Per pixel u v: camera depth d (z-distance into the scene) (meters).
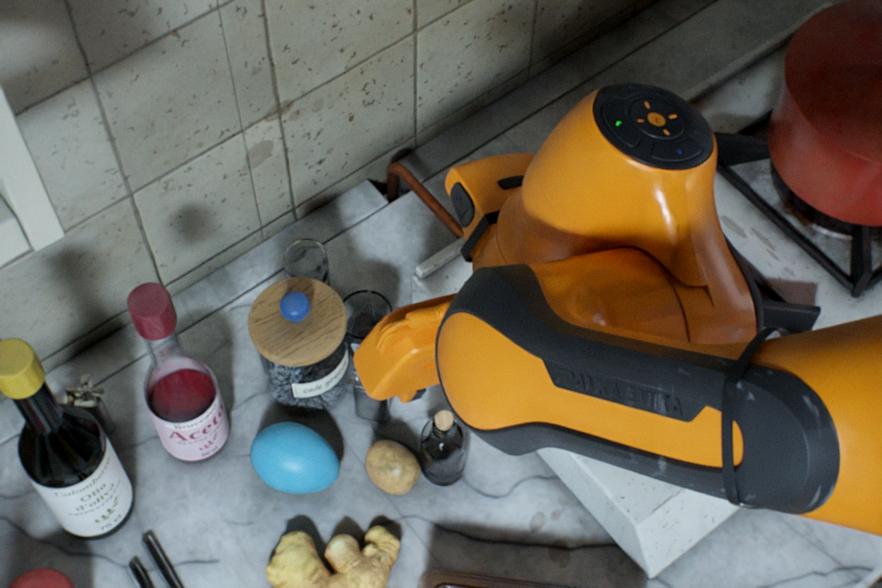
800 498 0.506
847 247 1.155
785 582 1.073
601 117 0.675
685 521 1.048
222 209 1.163
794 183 1.124
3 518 1.094
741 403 0.514
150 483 1.112
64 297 1.105
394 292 1.216
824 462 0.497
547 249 0.733
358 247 1.242
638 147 0.664
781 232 1.162
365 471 1.121
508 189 0.816
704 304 0.670
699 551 1.087
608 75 1.358
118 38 0.925
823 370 0.504
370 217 1.261
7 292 1.050
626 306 0.652
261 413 1.148
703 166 0.674
